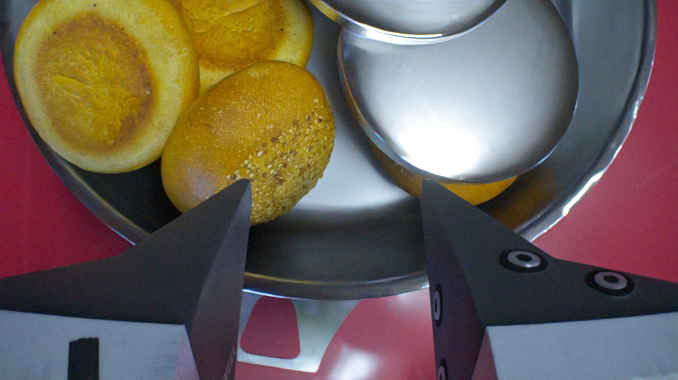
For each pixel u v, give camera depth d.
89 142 0.201
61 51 0.185
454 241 0.099
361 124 0.215
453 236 0.101
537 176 0.245
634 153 0.276
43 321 0.072
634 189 0.275
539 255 0.093
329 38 0.266
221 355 0.096
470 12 0.208
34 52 0.183
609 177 0.275
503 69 0.218
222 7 0.229
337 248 0.249
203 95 0.192
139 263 0.090
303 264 0.236
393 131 0.209
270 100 0.194
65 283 0.083
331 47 0.266
